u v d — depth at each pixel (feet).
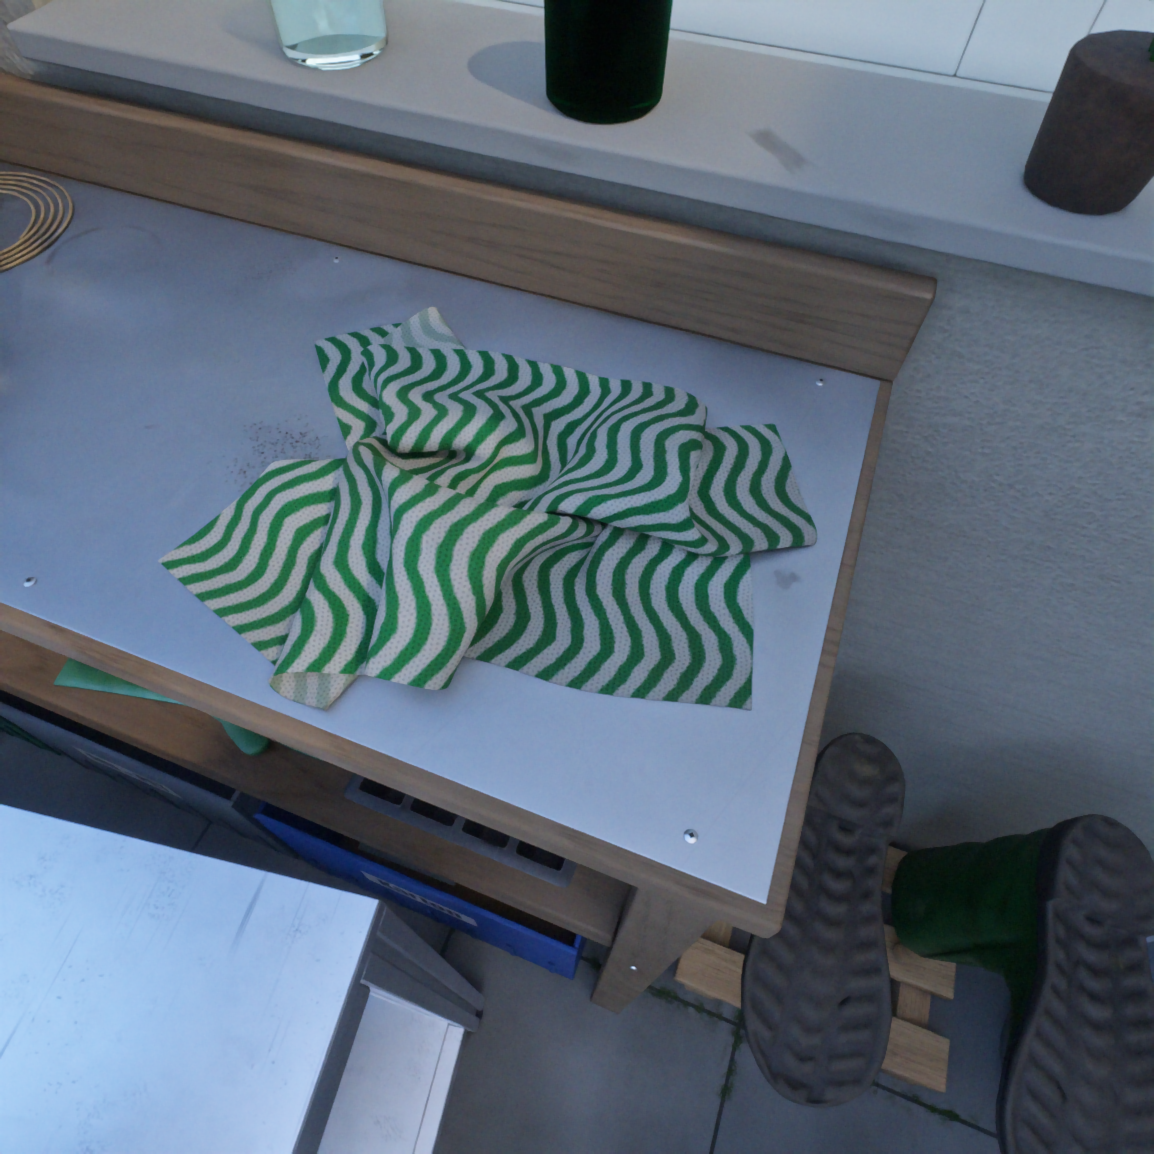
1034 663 2.136
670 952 1.549
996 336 1.430
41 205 1.771
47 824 1.384
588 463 1.207
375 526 1.146
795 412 1.414
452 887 3.331
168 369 1.465
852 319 1.390
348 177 1.551
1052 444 1.567
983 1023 3.170
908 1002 3.125
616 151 1.319
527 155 1.384
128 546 1.224
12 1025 1.205
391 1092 2.608
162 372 1.460
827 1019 1.880
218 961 1.260
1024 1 1.358
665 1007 3.191
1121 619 1.883
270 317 1.558
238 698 1.079
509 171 1.530
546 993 3.216
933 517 1.844
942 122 1.381
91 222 1.747
